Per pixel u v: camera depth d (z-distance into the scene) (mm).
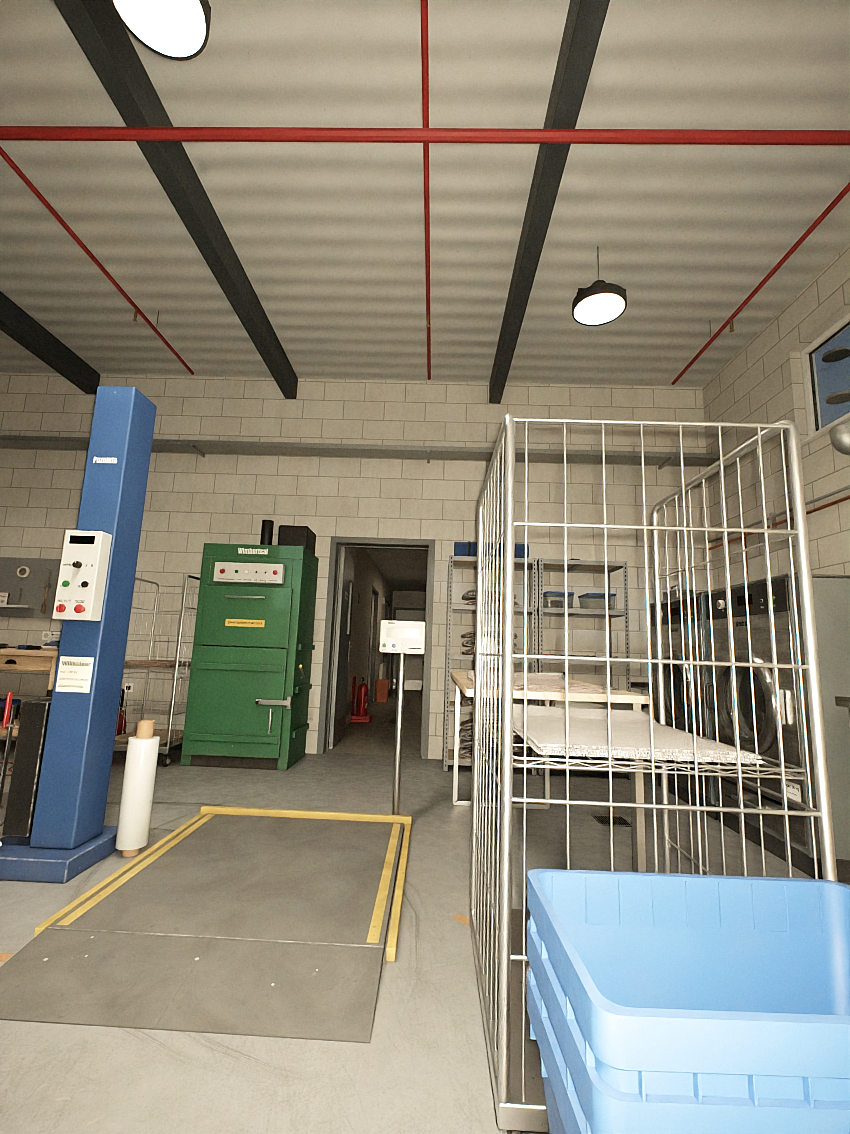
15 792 2330
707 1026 583
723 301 4155
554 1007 752
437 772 4393
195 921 1817
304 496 5388
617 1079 588
